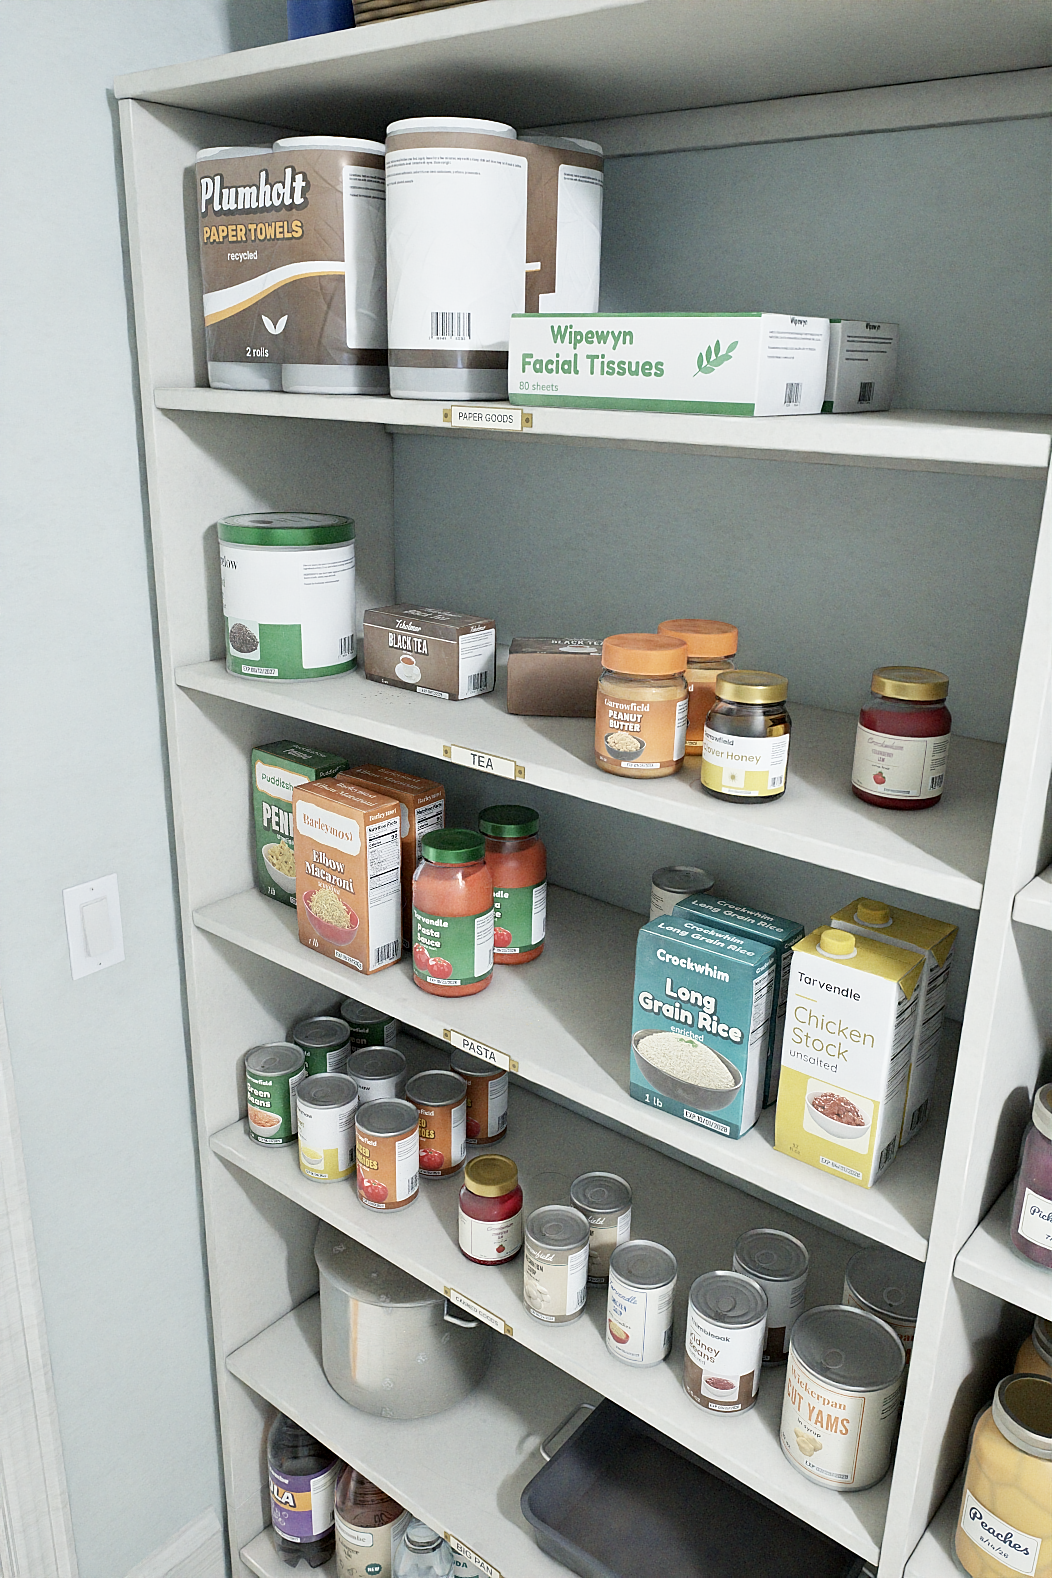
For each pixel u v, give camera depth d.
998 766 1.117
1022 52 0.971
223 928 1.470
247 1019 1.617
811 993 1.004
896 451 0.825
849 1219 1.001
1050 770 0.851
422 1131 1.513
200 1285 1.730
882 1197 1.011
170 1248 1.670
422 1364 1.602
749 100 1.170
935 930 1.041
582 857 1.561
